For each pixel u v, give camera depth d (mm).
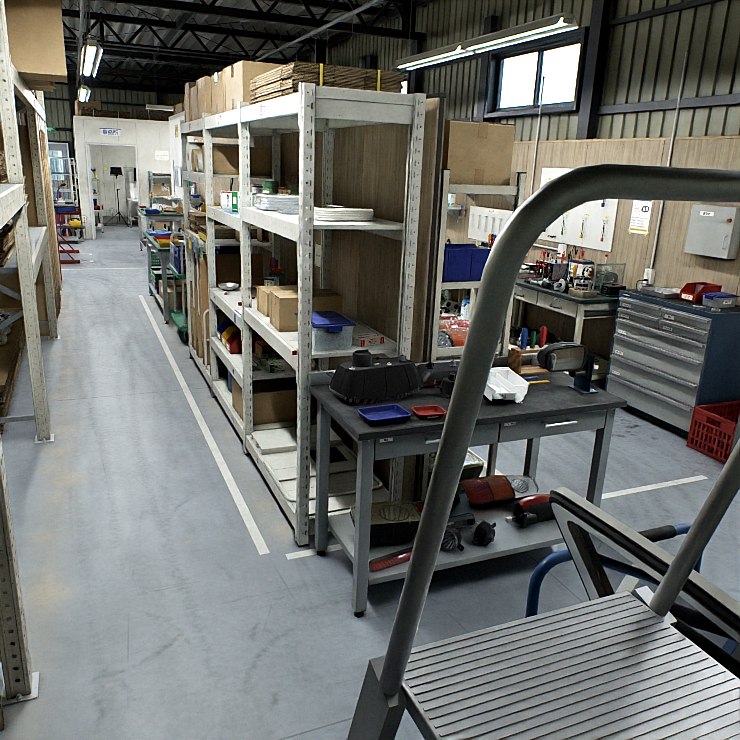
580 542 1325
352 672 2490
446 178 3023
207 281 5502
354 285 3971
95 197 17881
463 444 557
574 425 2952
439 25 8679
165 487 3824
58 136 17271
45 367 5864
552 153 6611
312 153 2755
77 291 9153
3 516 2109
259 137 5699
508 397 2848
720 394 4772
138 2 7620
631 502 3884
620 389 5379
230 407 4708
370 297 3763
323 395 2885
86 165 14323
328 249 4107
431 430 2619
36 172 6286
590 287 5440
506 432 2811
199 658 2527
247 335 4063
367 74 2948
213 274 5068
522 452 4513
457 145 3070
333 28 8534
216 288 5013
